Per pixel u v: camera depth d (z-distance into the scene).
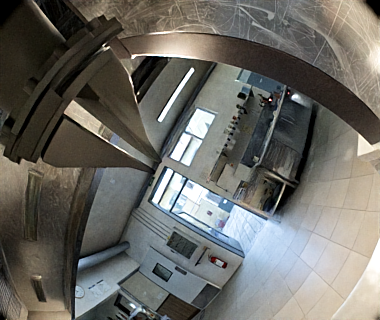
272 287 1.173
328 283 0.505
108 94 0.052
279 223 2.068
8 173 0.404
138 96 0.866
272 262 1.566
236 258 2.711
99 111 0.066
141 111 2.280
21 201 0.516
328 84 0.138
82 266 1.770
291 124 2.123
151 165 3.423
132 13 0.167
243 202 2.270
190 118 3.594
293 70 0.168
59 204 0.800
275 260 1.527
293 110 2.141
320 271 0.679
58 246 0.823
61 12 0.227
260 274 1.642
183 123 3.524
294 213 1.740
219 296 2.379
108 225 2.730
